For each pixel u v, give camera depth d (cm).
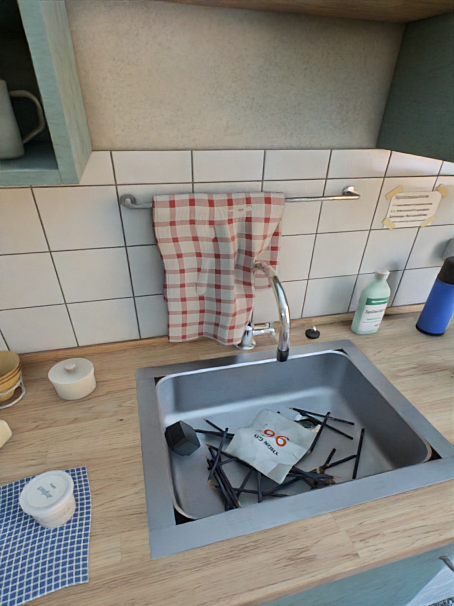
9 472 64.4
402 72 71.9
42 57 34.1
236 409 98.6
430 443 71.9
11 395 79.7
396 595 84.2
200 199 72.2
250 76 68.1
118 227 77.3
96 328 90.7
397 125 75.2
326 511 59.4
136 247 81.0
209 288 83.1
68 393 78.4
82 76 61.6
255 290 92.8
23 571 50.9
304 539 55.7
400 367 92.7
